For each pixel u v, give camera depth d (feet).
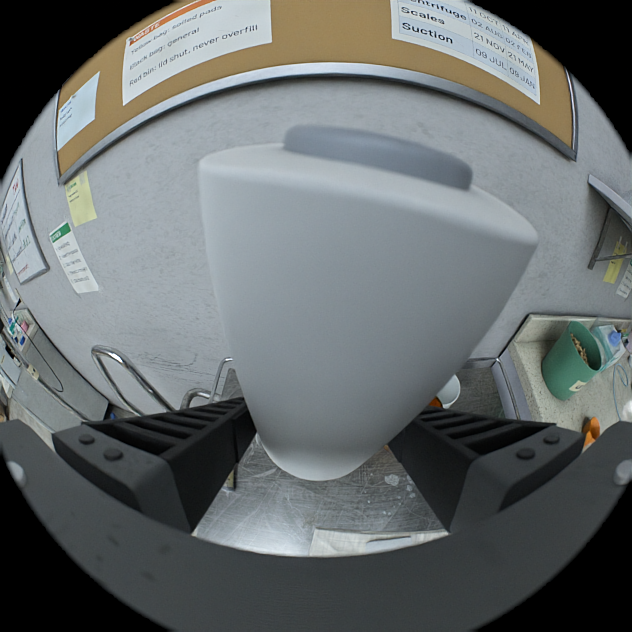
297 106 0.601
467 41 0.224
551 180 0.599
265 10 0.208
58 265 1.031
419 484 0.166
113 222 0.882
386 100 0.562
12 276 0.966
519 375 1.285
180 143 0.661
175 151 0.683
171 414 0.194
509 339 1.469
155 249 1.040
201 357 1.768
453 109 0.532
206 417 0.212
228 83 0.467
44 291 1.241
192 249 1.054
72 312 1.469
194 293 1.269
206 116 0.593
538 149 0.516
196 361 1.822
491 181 0.720
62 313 1.497
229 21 0.226
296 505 0.953
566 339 0.934
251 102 0.576
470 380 1.409
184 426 0.184
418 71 0.422
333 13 0.245
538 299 1.157
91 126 0.394
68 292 1.263
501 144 0.579
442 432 0.166
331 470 0.206
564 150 0.409
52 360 2.095
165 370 2.022
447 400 1.223
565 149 0.401
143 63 0.258
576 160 0.402
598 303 1.075
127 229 0.930
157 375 2.139
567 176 0.533
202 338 1.579
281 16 0.251
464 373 1.452
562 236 0.795
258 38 0.331
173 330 1.536
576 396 0.956
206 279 1.194
